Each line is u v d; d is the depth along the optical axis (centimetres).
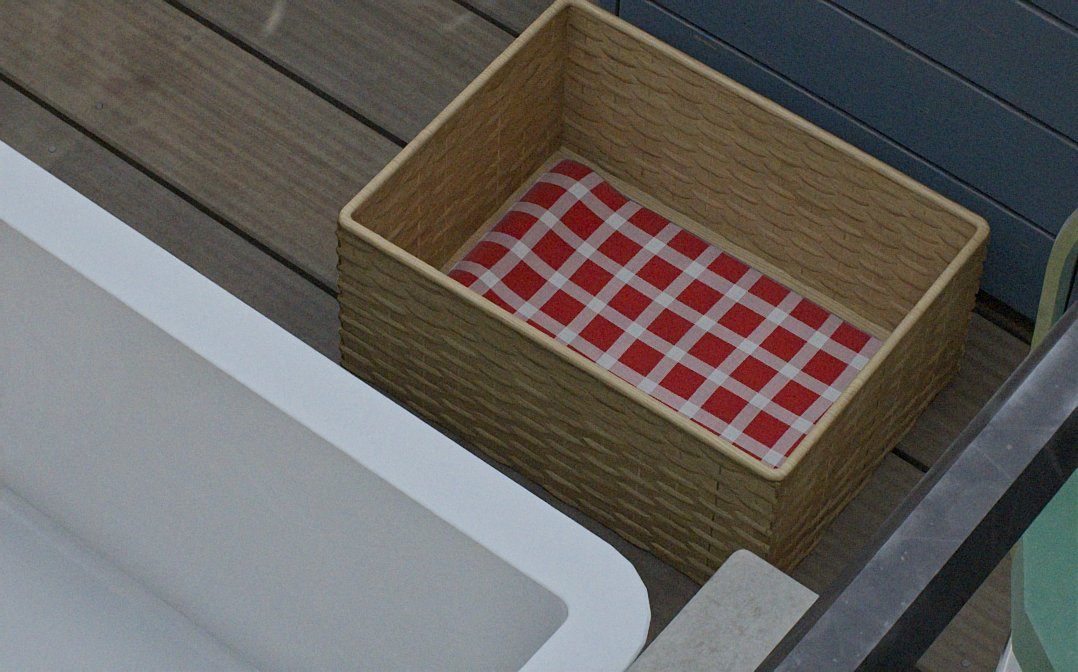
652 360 220.5
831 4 213.1
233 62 238.0
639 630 103.6
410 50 239.4
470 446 216.7
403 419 108.5
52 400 121.0
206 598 123.6
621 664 102.7
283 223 228.4
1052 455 25.9
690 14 223.8
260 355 110.0
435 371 212.8
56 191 114.4
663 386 219.1
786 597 103.4
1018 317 225.4
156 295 111.5
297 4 242.0
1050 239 214.0
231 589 121.4
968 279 211.2
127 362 114.3
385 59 238.8
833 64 216.9
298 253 226.7
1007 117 208.4
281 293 224.4
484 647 110.4
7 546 128.7
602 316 222.7
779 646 24.9
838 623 24.6
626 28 218.5
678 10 224.4
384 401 109.0
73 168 231.0
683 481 202.3
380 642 115.7
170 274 112.1
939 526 25.2
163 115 234.5
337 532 112.1
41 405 122.0
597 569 105.0
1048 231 214.2
